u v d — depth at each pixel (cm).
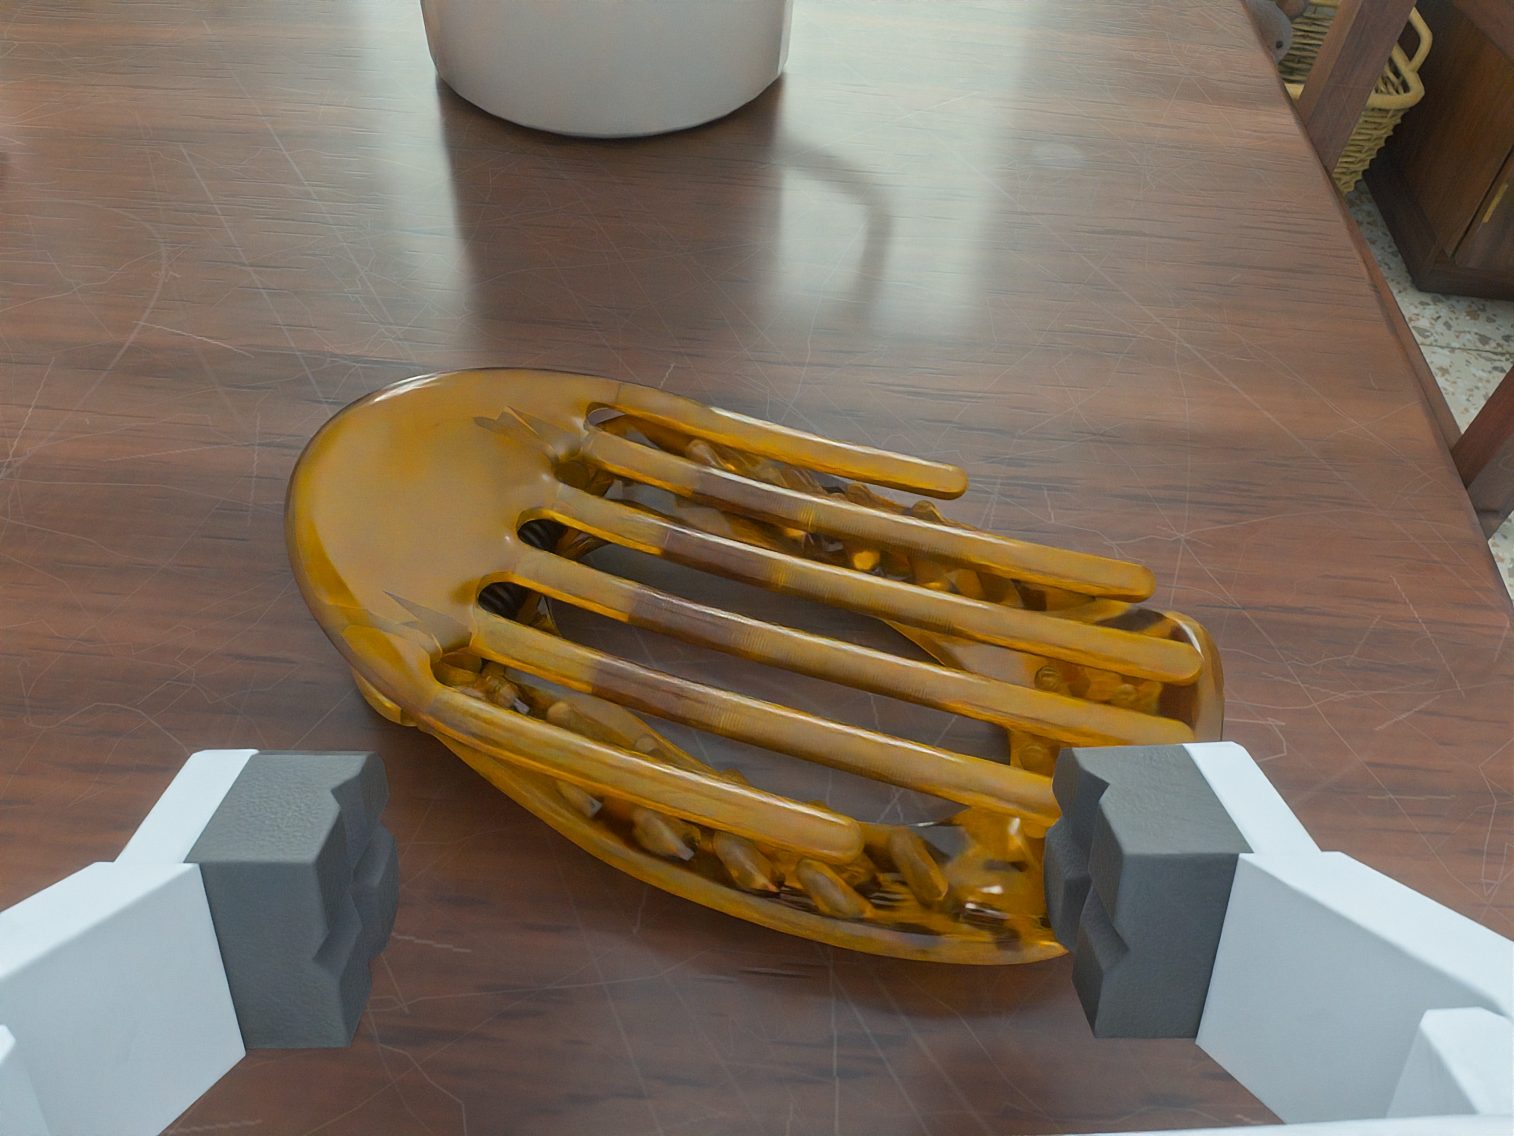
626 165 22.2
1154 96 24.7
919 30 26.1
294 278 19.7
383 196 21.2
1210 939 8.7
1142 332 19.7
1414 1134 5.1
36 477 16.6
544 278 19.9
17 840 13.1
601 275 20.1
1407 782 14.4
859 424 18.0
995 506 17.0
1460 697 15.2
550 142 22.6
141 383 17.9
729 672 15.0
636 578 15.9
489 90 22.1
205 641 15.0
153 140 22.2
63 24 25.0
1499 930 13.2
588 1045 12.0
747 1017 12.3
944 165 22.7
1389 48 77.6
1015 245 21.1
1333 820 14.0
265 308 19.1
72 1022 7.4
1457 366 139.6
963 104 24.1
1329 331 20.0
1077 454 17.8
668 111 22.1
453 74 22.6
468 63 22.0
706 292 19.9
